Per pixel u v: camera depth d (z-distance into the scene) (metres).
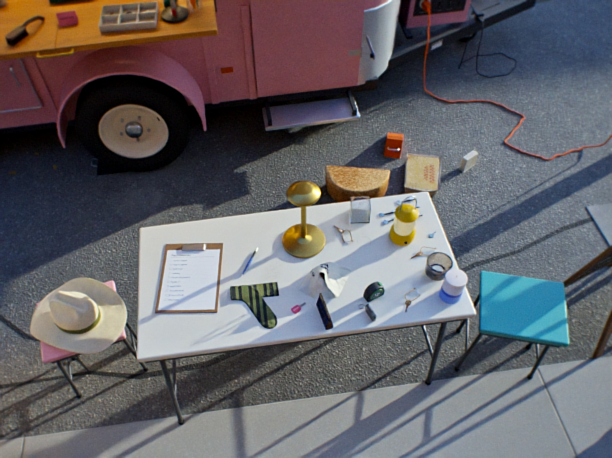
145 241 2.217
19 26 2.644
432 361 2.387
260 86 3.314
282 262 2.122
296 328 1.951
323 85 3.363
